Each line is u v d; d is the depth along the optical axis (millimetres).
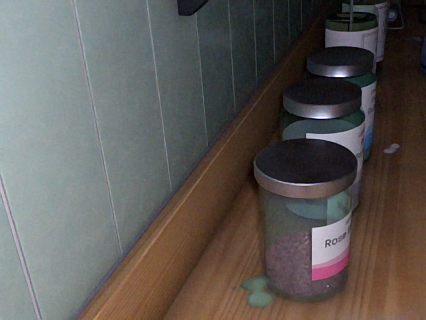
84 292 436
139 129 498
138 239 524
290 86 668
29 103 353
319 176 495
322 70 737
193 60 601
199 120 634
